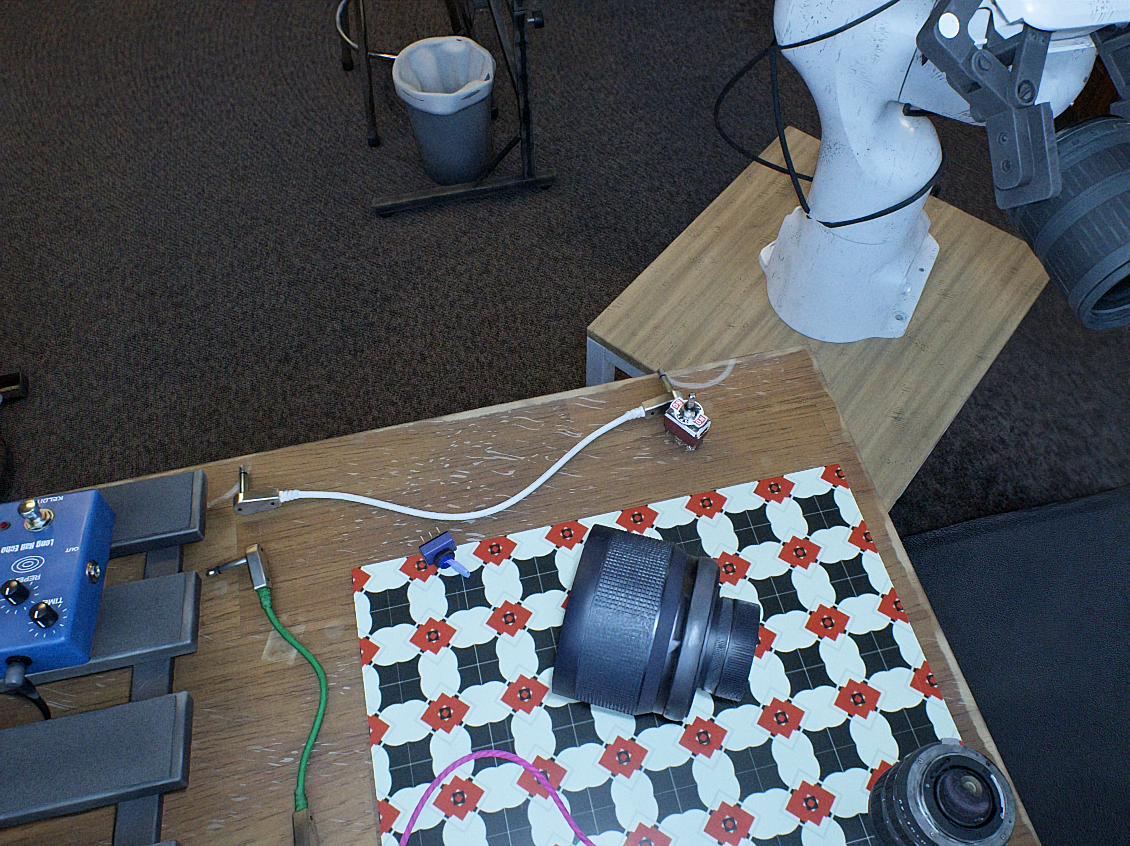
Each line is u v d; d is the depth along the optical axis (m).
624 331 0.998
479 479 0.685
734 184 1.115
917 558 1.496
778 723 0.587
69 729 0.534
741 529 0.659
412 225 1.907
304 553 0.655
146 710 0.539
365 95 1.937
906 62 0.708
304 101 2.117
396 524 0.666
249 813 0.563
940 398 0.948
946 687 0.600
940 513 1.544
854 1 0.703
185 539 0.630
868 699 0.594
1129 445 1.610
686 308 1.014
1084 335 1.738
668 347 0.986
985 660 1.406
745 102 2.098
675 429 0.685
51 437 1.642
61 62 2.201
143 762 0.519
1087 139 0.386
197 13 2.297
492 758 0.577
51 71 2.183
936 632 0.619
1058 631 1.429
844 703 0.593
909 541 1.512
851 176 0.819
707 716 0.590
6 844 0.556
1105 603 1.452
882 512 0.667
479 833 0.555
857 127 0.778
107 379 1.708
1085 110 1.901
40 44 2.238
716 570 0.524
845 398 0.949
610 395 0.724
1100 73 1.841
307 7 2.306
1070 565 1.487
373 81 2.152
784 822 0.556
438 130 1.814
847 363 0.973
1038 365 1.702
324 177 1.984
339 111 2.097
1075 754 1.332
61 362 1.730
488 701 0.596
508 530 0.663
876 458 0.911
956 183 1.955
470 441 0.703
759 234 1.071
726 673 0.512
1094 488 1.566
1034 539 1.511
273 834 0.557
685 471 0.687
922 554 1.499
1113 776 1.315
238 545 0.659
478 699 0.597
